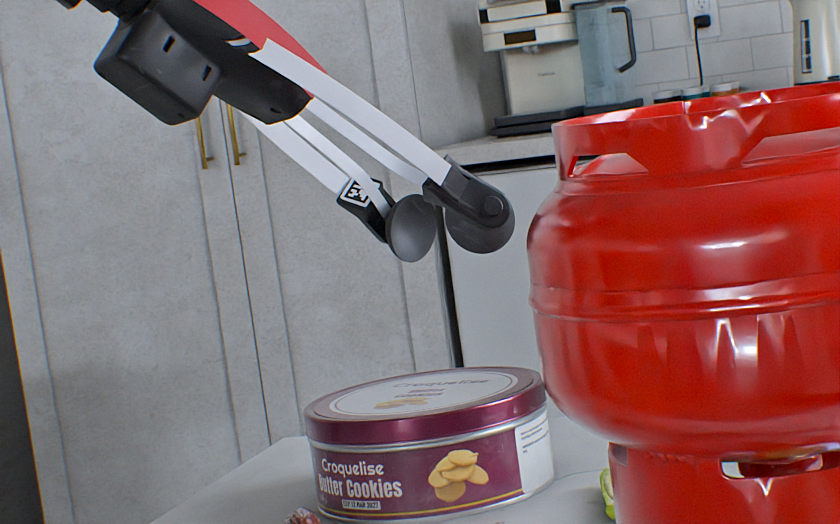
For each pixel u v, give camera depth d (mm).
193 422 3777
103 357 3828
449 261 3611
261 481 1444
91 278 3810
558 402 803
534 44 3607
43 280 3850
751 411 727
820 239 717
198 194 3695
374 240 3578
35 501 4247
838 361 721
